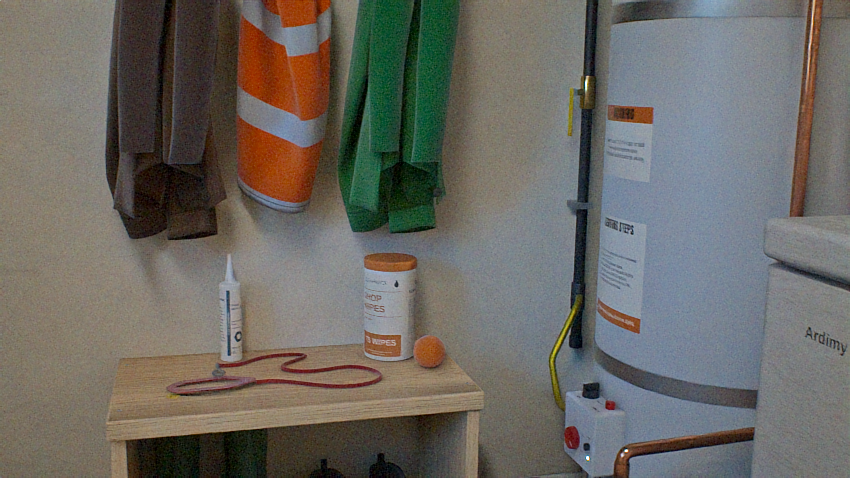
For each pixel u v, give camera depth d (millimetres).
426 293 1931
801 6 1374
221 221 1783
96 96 1678
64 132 1674
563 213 1988
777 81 1400
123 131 1497
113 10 1660
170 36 1554
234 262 1805
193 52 1516
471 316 1970
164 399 1548
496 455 2049
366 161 1688
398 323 1770
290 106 1678
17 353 1720
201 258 1785
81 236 1715
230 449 1723
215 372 1676
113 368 1776
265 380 1637
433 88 1638
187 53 1516
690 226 1486
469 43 1860
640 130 1541
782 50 1391
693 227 1483
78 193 1700
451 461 1734
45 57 1642
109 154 1627
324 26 1660
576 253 1964
